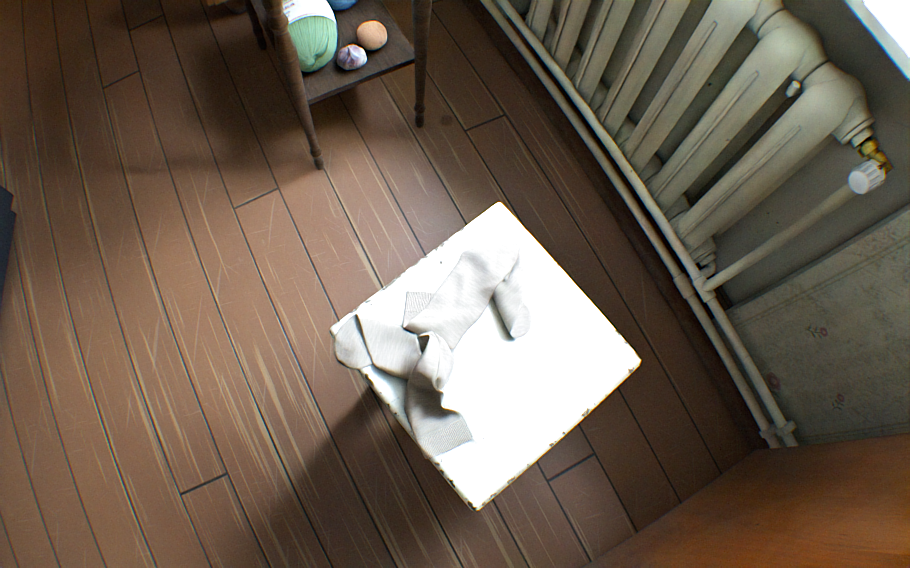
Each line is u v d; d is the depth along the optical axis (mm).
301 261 1216
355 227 1246
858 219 787
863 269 683
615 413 1131
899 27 473
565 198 1288
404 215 1260
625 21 954
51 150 1294
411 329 734
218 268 1204
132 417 1089
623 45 1090
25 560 967
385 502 1060
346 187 1278
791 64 664
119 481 1043
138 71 1379
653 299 1215
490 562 1027
